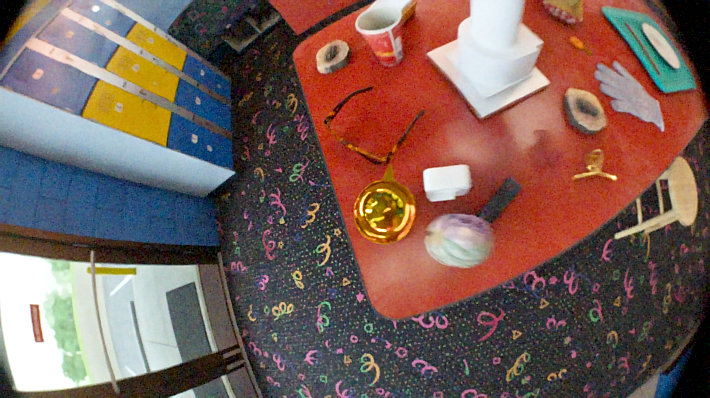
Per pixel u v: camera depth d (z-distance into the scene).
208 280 1.416
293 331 1.225
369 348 1.028
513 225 0.278
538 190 0.266
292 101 1.524
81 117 0.478
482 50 0.246
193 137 1.194
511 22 0.177
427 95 0.366
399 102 0.387
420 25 0.393
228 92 1.702
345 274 1.152
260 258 1.410
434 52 0.355
